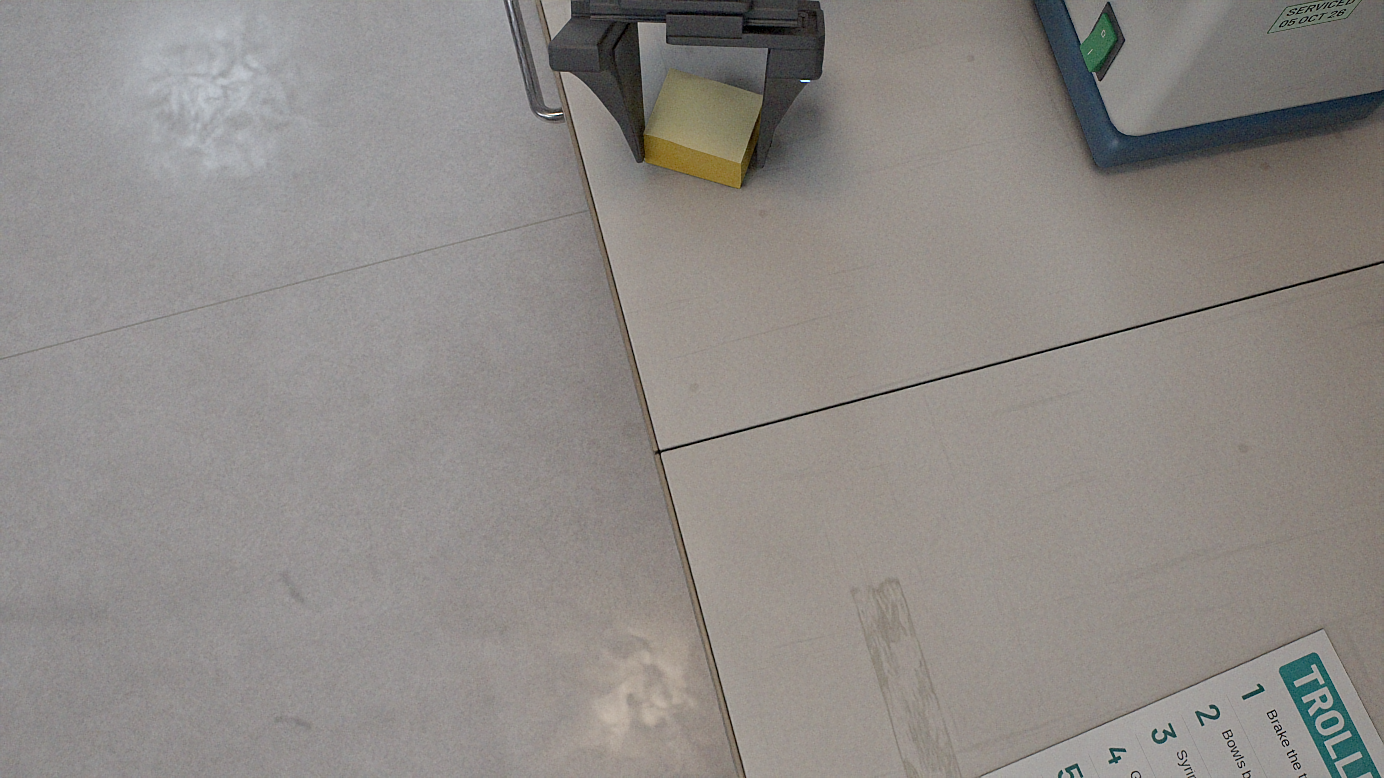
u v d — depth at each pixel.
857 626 0.466
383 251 1.516
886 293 0.513
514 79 1.598
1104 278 0.514
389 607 1.364
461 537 1.389
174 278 1.509
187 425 1.442
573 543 1.385
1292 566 0.470
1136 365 0.500
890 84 0.548
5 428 1.446
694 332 0.509
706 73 0.552
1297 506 0.478
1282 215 0.522
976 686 0.457
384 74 1.605
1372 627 0.461
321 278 1.505
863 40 0.557
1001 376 0.500
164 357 1.473
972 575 0.472
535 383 1.452
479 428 1.434
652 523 1.391
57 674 1.344
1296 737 0.447
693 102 0.516
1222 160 0.532
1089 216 0.524
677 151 0.515
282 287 1.502
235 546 1.391
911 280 0.515
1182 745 0.447
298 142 1.572
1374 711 0.450
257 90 1.601
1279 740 0.446
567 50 0.411
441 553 1.384
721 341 0.507
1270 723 0.449
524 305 1.486
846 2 0.564
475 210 1.532
